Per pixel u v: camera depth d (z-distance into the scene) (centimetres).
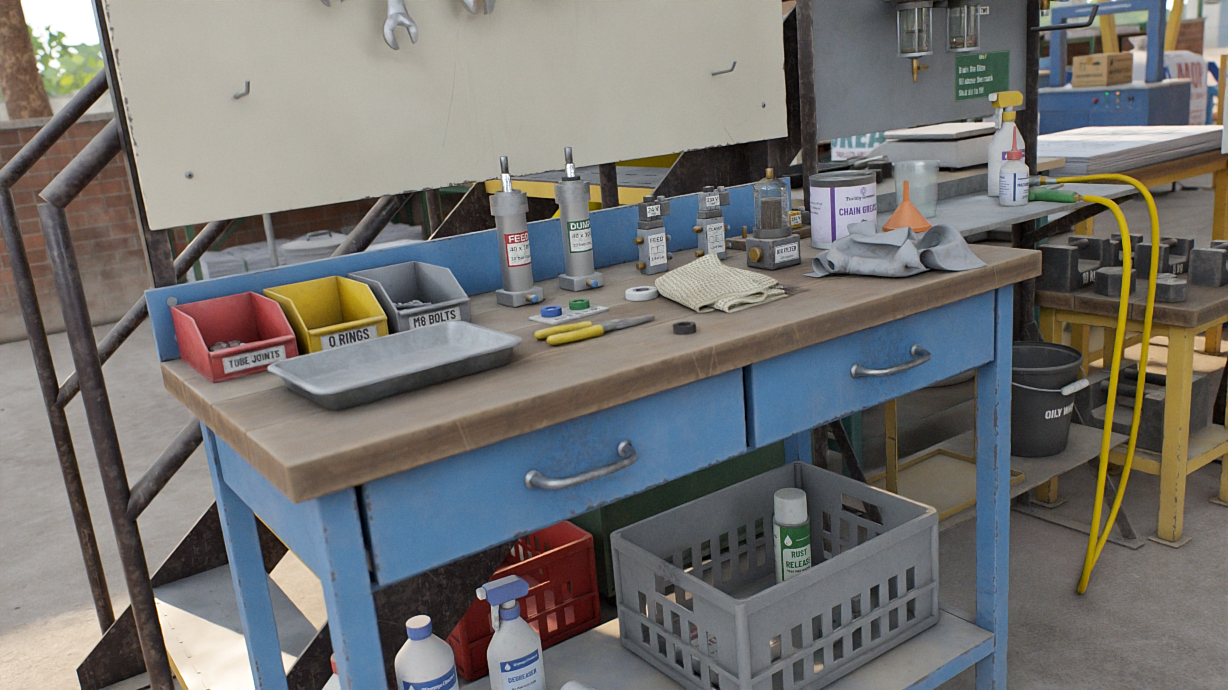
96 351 138.9
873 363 144.0
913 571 179.9
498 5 155.9
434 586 178.7
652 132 176.5
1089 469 284.2
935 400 291.6
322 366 122.7
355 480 98.1
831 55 200.4
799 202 256.3
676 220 185.1
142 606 147.3
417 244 156.6
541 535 240.3
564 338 127.4
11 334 589.4
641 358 118.7
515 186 238.6
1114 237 266.6
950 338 153.4
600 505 119.9
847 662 165.8
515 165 162.1
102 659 217.3
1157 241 218.0
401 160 151.0
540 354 124.7
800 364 135.5
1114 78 731.0
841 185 170.6
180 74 131.7
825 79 200.5
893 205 217.9
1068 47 1139.8
